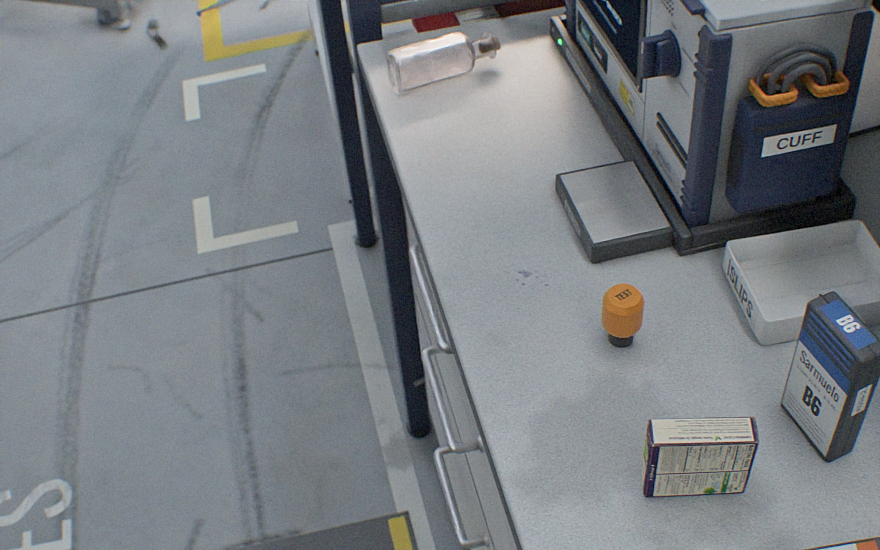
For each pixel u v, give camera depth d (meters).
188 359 2.223
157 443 2.073
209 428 2.090
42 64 3.110
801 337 0.843
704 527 0.838
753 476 0.868
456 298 1.039
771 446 0.887
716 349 0.968
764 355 0.958
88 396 2.172
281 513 1.939
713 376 0.946
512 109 1.247
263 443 2.055
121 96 2.942
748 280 1.020
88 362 2.239
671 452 0.817
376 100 1.282
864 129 1.164
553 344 0.988
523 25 1.375
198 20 3.198
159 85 2.962
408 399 1.953
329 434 2.059
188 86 2.942
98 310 2.347
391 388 2.127
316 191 2.573
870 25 0.918
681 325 0.992
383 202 1.613
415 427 2.016
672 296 1.018
